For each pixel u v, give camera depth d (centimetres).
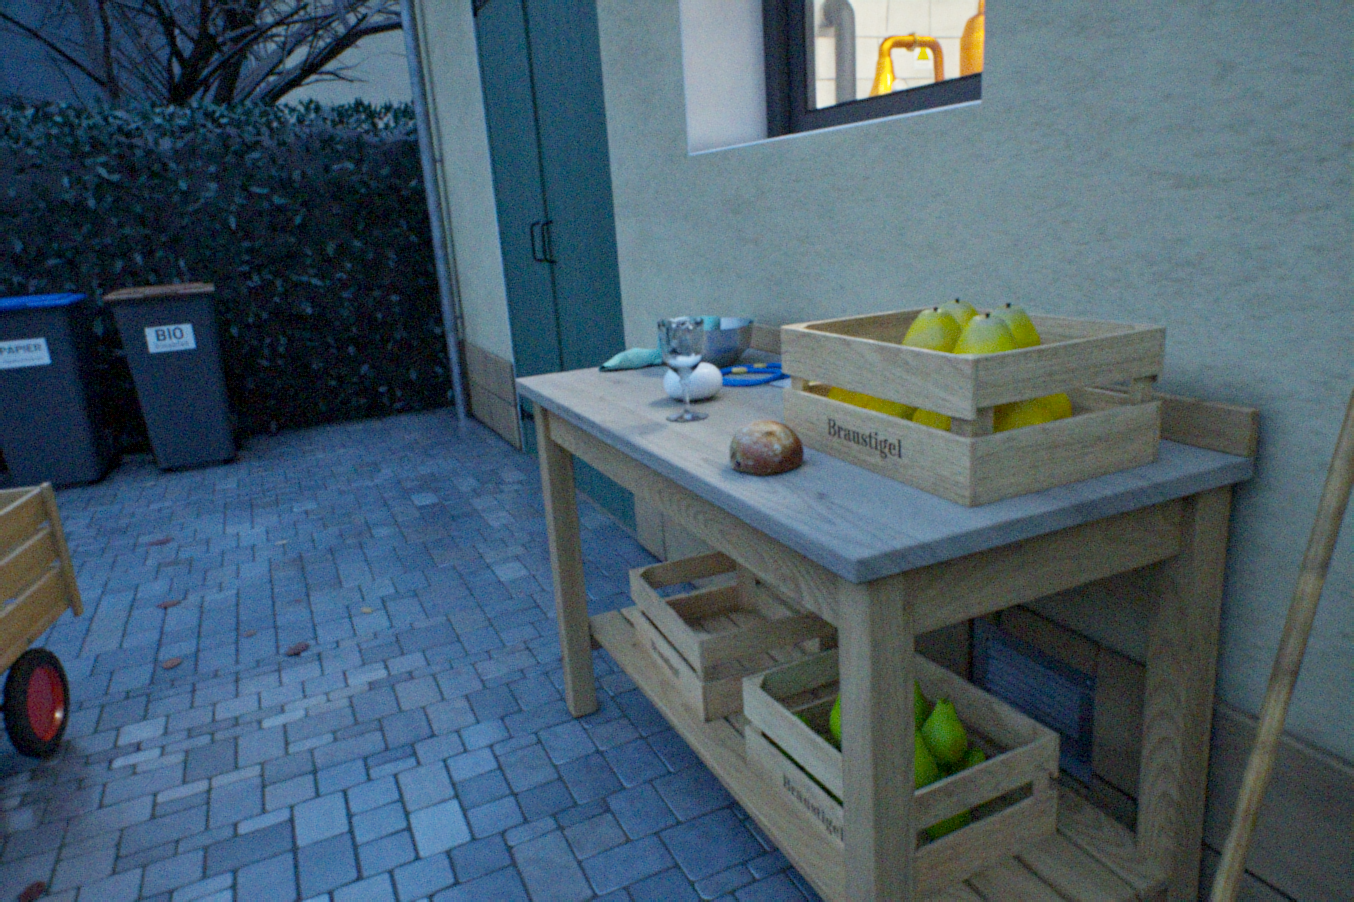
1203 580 119.5
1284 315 111.5
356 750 214.6
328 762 210.6
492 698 233.2
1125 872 130.9
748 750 159.1
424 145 522.7
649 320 291.2
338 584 314.9
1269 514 117.4
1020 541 106.8
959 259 160.0
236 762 213.7
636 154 278.4
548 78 342.4
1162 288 125.6
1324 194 105.3
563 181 346.9
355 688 243.1
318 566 333.3
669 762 201.3
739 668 191.5
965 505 104.1
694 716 177.4
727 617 216.7
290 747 217.8
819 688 183.8
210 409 479.0
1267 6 107.5
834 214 191.2
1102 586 143.7
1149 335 110.2
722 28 243.3
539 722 220.7
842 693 104.2
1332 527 96.0
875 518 102.5
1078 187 135.2
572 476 208.2
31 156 493.1
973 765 141.2
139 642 280.6
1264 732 99.7
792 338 131.8
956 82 192.1
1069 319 123.1
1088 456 110.0
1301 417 111.7
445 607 289.9
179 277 522.9
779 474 121.2
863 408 120.1
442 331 589.5
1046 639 154.0
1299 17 104.6
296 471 466.1
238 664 262.0
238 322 540.2
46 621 219.4
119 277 511.3
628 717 220.6
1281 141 108.5
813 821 142.8
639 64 265.5
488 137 432.0
